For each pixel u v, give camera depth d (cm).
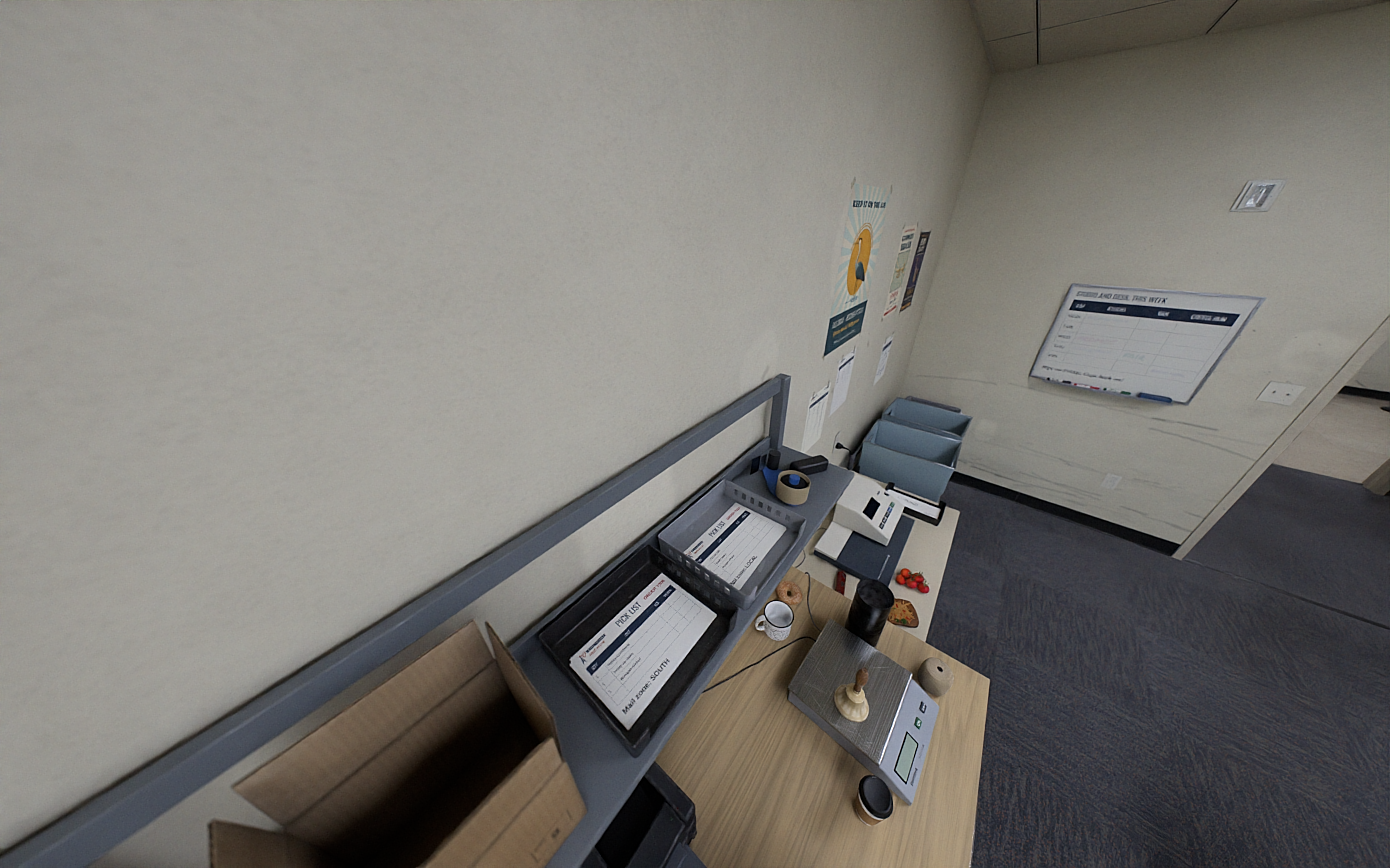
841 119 94.9
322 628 40.3
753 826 79.7
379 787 39.7
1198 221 194.0
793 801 83.0
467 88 35.9
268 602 36.1
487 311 43.5
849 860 75.4
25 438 24.1
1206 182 188.1
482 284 42.2
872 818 75.5
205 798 37.0
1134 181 202.0
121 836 29.7
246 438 31.7
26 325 23.0
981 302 263.4
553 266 48.0
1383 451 357.2
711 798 83.5
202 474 30.4
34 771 28.4
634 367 64.8
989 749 161.0
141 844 34.4
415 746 41.5
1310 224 174.9
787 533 84.1
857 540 162.2
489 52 36.4
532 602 63.1
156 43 23.5
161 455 28.5
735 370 92.1
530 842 37.5
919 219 189.5
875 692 95.4
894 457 208.1
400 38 31.5
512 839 34.9
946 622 211.2
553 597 66.7
